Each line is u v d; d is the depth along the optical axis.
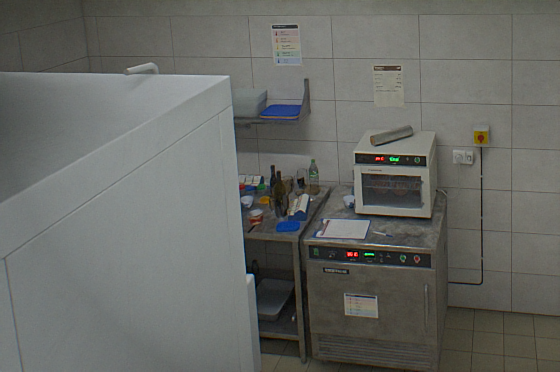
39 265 0.883
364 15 3.834
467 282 4.026
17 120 1.191
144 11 4.138
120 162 1.073
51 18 3.935
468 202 3.923
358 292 3.347
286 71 4.010
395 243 3.267
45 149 1.020
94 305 1.003
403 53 3.829
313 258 3.361
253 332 1.680
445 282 3.816
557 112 3.703
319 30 3.912
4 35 3.561
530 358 3.577
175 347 1.254
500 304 4.008
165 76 1.523
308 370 3.539
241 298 1.575
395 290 3.299
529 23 3.640
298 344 3.765
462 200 3.929
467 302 4.053
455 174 3.906
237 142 4.178
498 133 3.800
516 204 3.861
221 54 4.082
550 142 3.745
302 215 3.594
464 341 3.740
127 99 1.318
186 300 1.298
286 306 3.840
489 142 3.823
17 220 0.843
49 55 3.917
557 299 3.923
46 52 3.891
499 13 3.664
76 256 0.961
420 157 3.429
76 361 0.960
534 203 3.836
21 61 3.687
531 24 3.639
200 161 1.360
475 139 3.762
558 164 3.761
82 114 1.217
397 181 3.651
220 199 1.458
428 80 3.828
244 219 3.643
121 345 1.075
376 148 3.537
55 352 0.915
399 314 3.321
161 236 1.203
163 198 1.210
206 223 1.388
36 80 1.528
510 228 3.898
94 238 1.003
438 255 3.379
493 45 3.707
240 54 4.054
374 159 3.486
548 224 3.843
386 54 3.852
